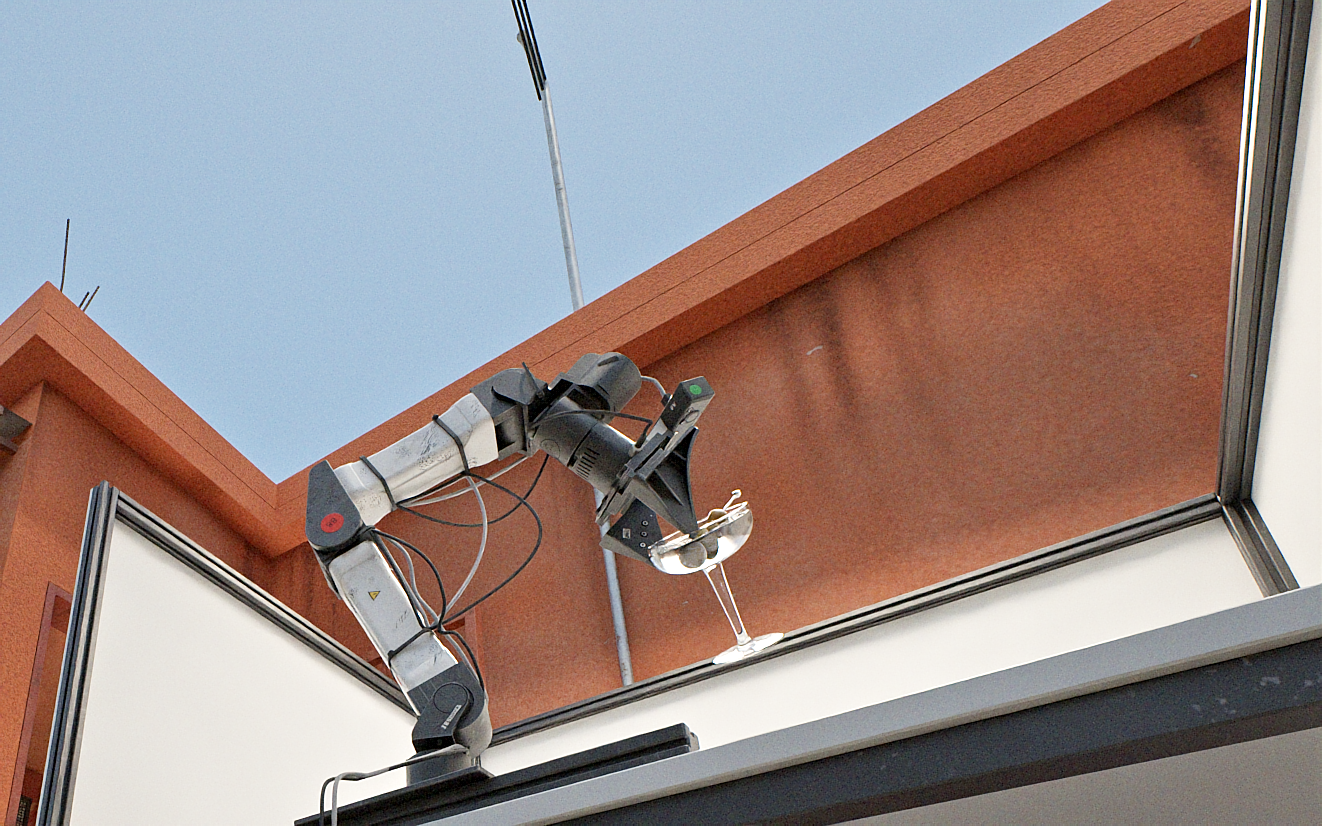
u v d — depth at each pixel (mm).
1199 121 1989
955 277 2229
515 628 2747
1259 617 415
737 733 1697
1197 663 430
